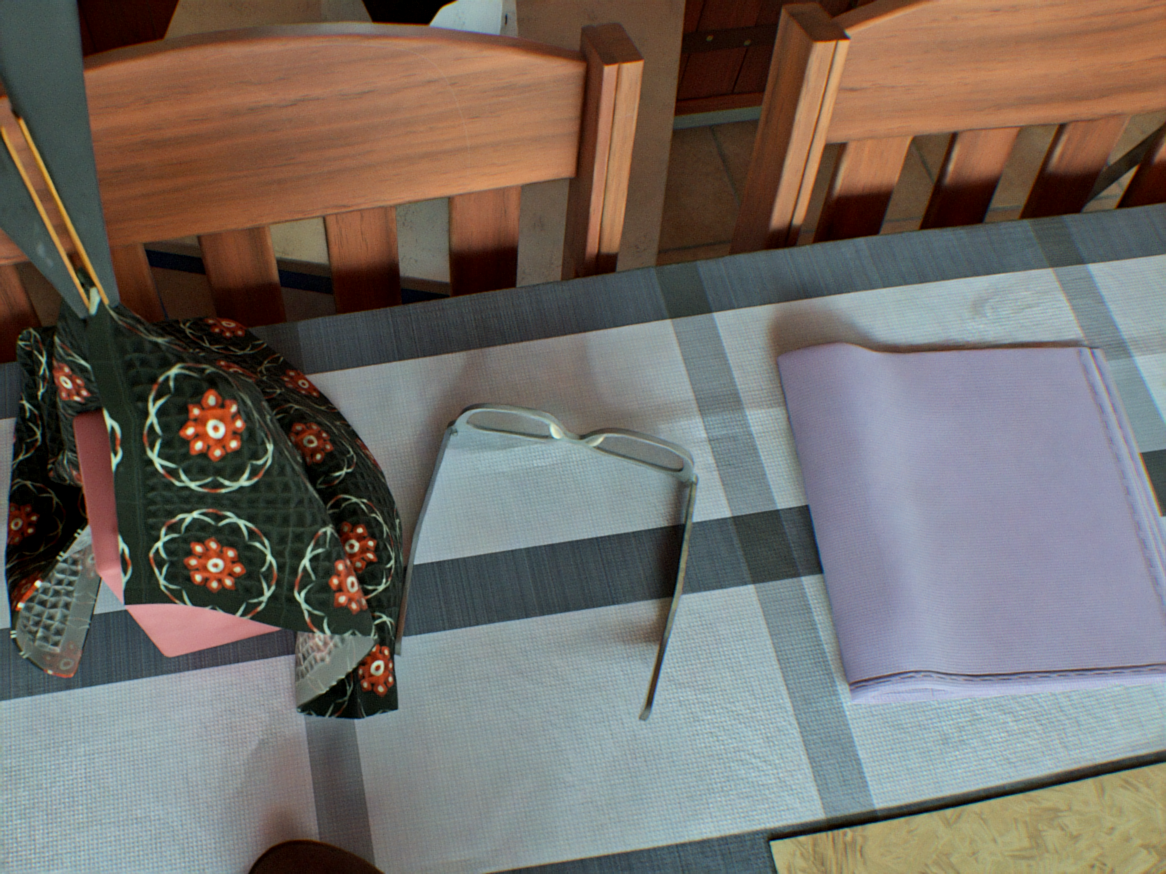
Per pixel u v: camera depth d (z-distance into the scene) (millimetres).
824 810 487
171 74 526
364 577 491
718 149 1626
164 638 497
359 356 593
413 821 493
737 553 538
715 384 577
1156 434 555
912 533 525
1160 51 583
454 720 510
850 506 526
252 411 395
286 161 573
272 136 561
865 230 670
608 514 549
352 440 547
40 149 325
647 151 847
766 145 608
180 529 404
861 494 526
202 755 509
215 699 519
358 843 490
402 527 551
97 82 524
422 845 488
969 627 514
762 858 480
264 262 627
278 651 527
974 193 655
